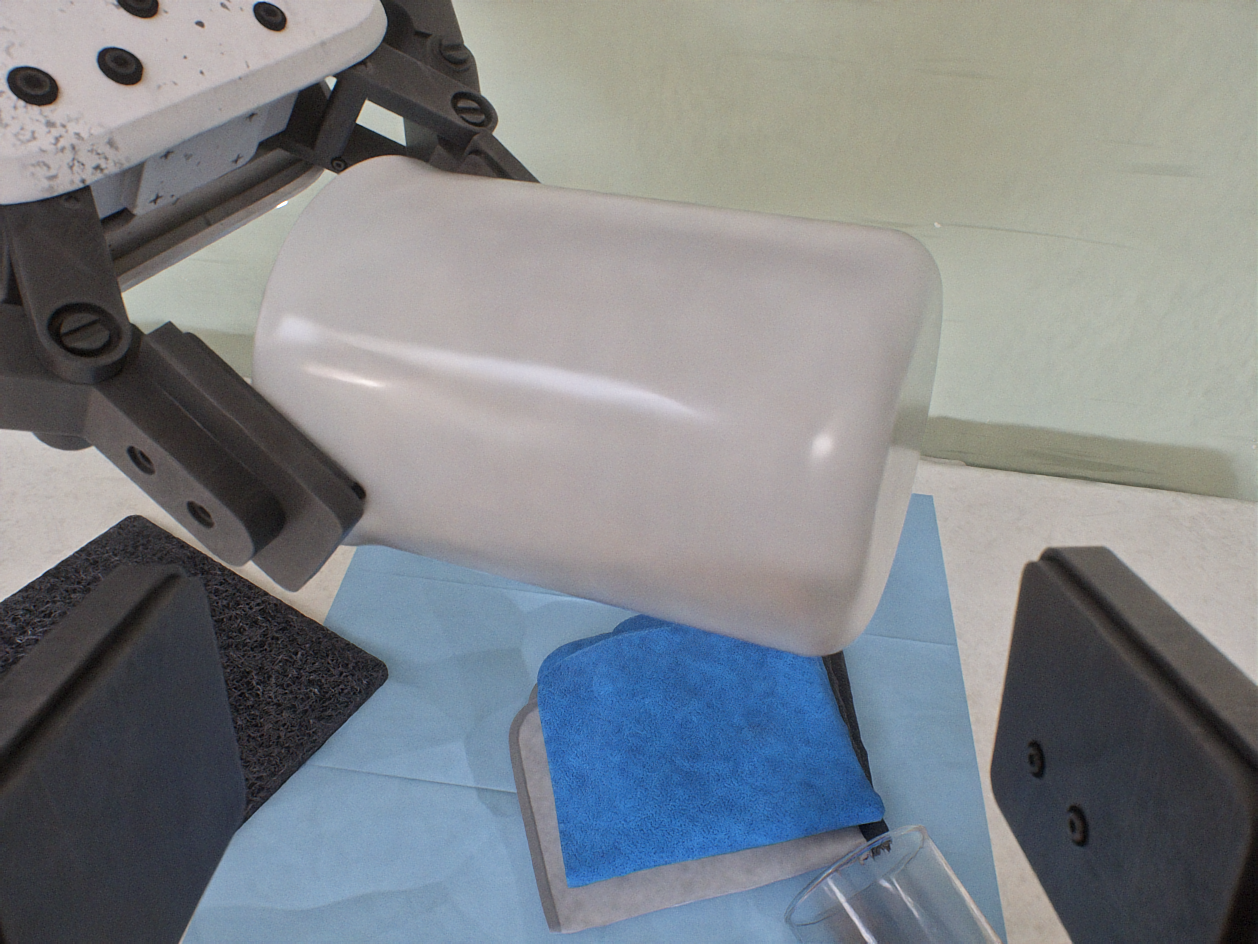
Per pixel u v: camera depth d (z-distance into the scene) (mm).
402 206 152
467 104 202
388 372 142
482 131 200
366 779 392
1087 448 642
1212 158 506
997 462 660
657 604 144
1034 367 605
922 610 473
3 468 511
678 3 487
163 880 87
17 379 136
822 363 121
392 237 147
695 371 126
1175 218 530
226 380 143
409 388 141
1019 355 601
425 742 406
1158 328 576
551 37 507
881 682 441
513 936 350
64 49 146
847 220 555
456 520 148
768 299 126
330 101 195
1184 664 75
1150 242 541
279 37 172
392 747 403
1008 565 499
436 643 443
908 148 522
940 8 474
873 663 448
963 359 608
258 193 212
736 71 506
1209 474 644
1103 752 82
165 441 143
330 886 360
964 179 530
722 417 124
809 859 361
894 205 545
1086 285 563
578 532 138
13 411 143
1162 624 81
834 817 365
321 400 148
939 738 421
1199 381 597
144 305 661
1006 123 507
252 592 451
